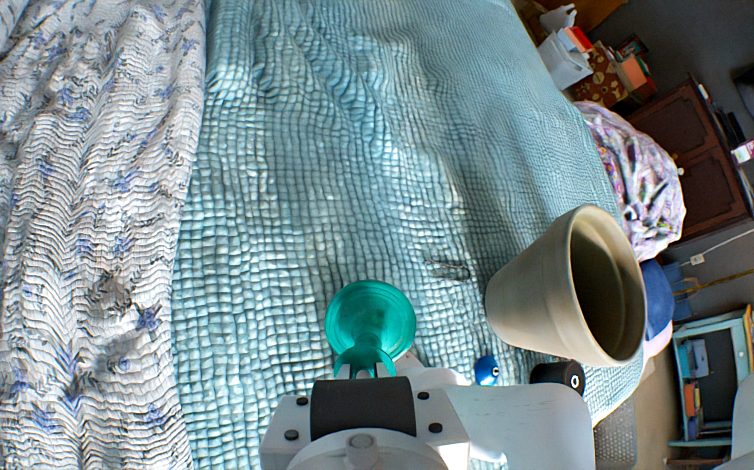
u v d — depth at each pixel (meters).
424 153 0.631
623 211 1.077
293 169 0.505
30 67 0.317
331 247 0.496
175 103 0.408
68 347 0.275
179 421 0.323
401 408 0.132
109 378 0.281
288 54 0.536
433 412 0.147
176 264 0.388
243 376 0.379
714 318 1.993
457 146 0.689
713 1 1.693
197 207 0.421
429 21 0.821
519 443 0.248
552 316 0.417
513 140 0.806
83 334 0.291
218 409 0.359
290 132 0.523
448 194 0.626
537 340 0.479
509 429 0.260
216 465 0.335
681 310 2.170
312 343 0.442
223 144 0.465
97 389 0.283
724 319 1.915
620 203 1.089
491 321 0.575
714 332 2.022
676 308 2.196
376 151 0.586
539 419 0.245
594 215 0.503
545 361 0.627
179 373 0.351
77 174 0.328
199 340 0.376
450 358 0.530
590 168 0.970
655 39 2.285
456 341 0.544
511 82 0.904
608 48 2.376
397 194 0.582
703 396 2.032
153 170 0.380
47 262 0.266
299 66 0.536
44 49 0.333
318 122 0.549
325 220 0.504
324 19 0.630
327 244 0.495
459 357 0.537
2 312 0.227
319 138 0.545
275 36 0.537
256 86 0.516
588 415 0.242
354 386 0.141
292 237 0.471
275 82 0.518
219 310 0.391
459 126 0.704
